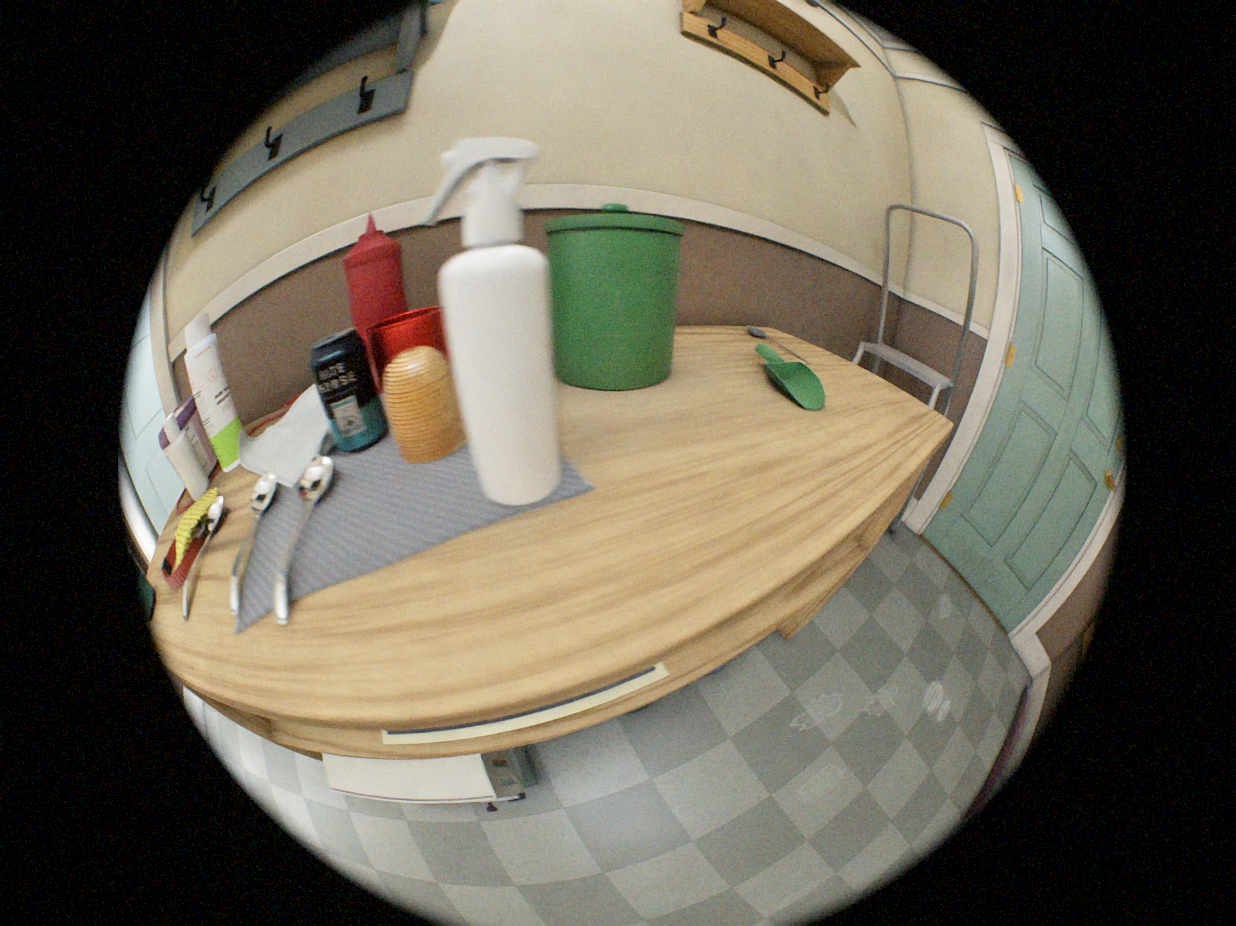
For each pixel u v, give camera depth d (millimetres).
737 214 485
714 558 154
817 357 501
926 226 627
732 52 207
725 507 185
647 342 294
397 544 147
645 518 177
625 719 626
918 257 749
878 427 286
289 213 163
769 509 183
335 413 187
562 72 216
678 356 422
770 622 421
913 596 823
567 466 212
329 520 153
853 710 546
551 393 161
